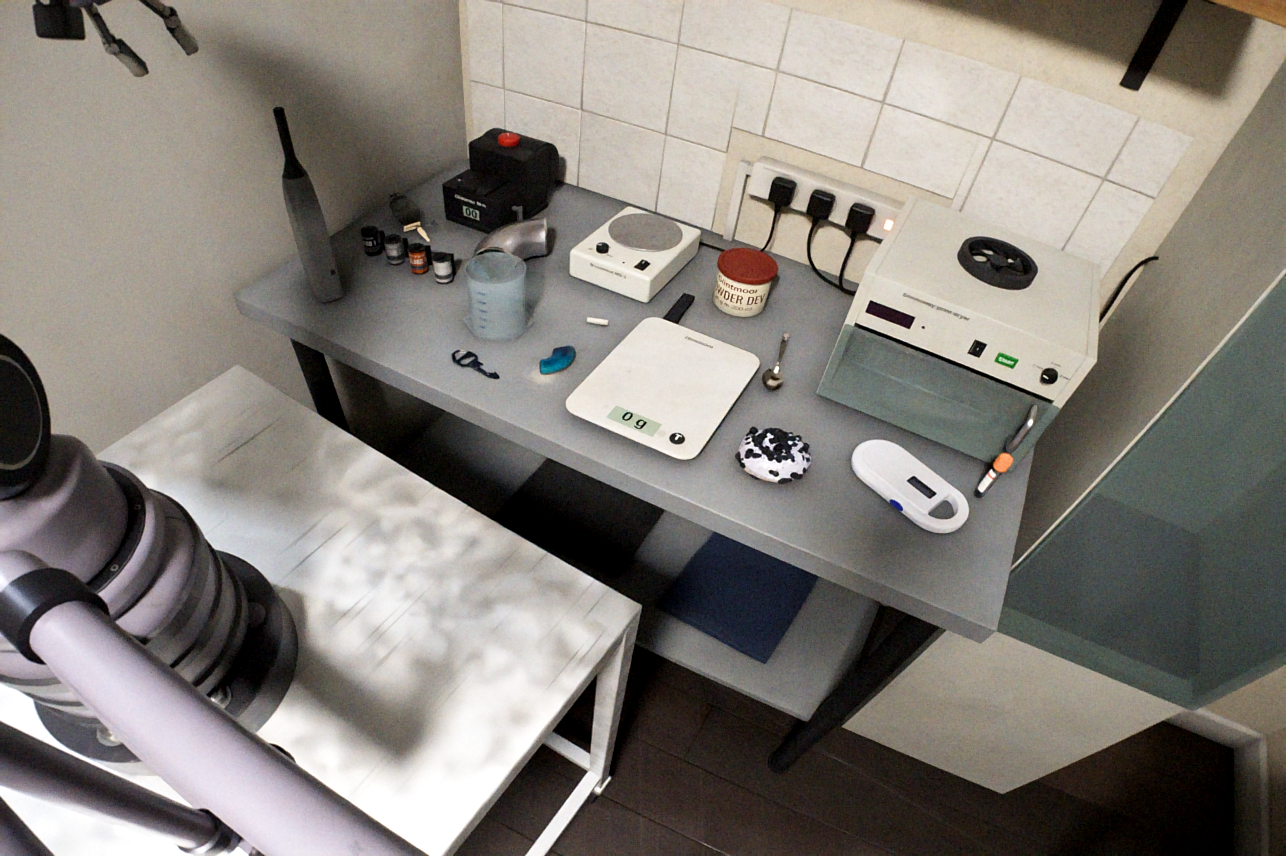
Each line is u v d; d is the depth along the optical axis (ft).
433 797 1.680
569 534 4.478
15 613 0.483
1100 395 2.839
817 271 3.585
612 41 3.293
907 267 2.602
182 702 0.449
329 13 2.823
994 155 2.926
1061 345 2.399
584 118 3.672
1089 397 2.978
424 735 1.788
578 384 2.898
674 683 4.878
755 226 3.732
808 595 4.389
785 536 2.508
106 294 2.504
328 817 0.399
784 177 3.334
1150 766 4.775
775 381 3.056
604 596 2.163
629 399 2.796
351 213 3.559
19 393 1.043
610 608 2.137
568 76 3.528
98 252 2.400
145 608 1.316
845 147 3.199
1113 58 2.469
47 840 1.433
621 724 4.620
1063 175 2.851
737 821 4.260
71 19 1.338
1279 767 4.417
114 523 1.262
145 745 0.430
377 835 0.398
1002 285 2.589
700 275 3.545
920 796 4.492
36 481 1.101
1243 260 1.974
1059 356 2.423
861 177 3.288
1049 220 3.012
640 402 2.792
